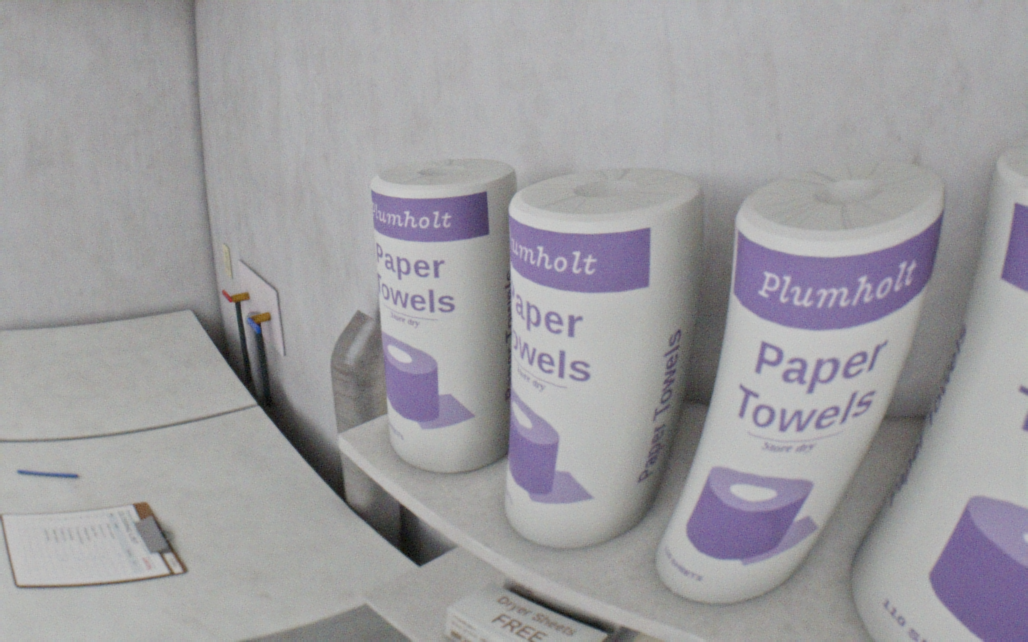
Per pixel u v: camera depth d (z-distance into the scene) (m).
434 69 0.682
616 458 0.189
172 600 0.324
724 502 0.106
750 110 0.327
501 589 0.256
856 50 0.248
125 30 1.698
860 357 0.086
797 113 0.290
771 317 0.134
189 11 1.834
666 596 0.088
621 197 0.250
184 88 1.772
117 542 0.444
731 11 0.347
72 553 0.374
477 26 0.613
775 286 0.137
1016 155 0.058
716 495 0.114
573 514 0.186
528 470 0.221
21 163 1.424
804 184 0.180
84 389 0.980
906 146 0.198
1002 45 0.119
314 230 0.987
